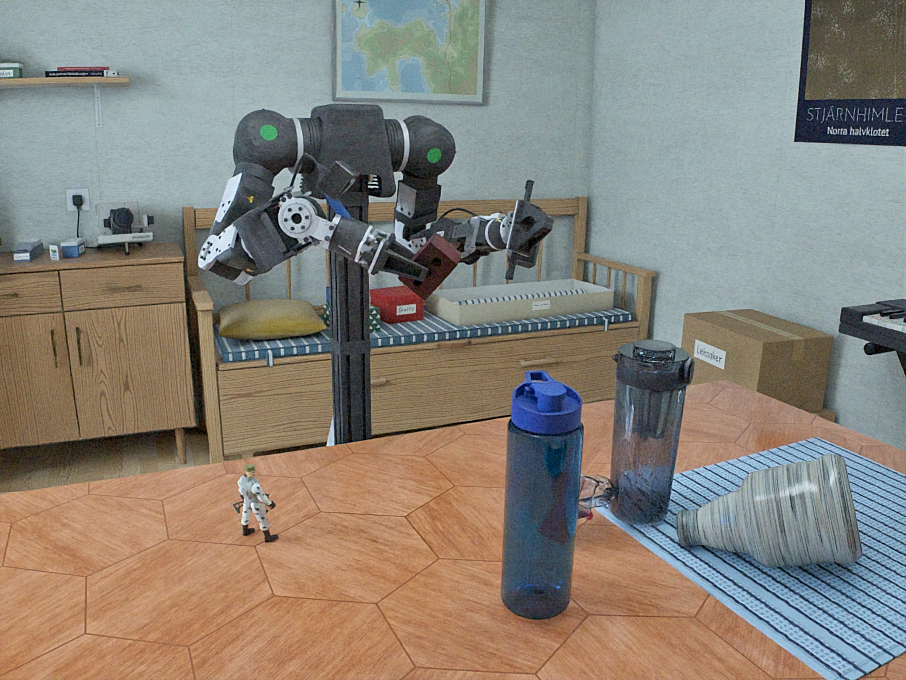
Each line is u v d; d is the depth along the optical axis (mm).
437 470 1044
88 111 2589
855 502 935
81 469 2614
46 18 2450
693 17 2726
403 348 2686
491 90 3201
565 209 3433
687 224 2898
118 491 956
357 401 1407
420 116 1370
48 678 601
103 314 2393
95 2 2502
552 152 3398
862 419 2214
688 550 830
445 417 2838
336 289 1353
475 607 731
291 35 2810
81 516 886
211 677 618
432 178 1381
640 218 3173
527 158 3354
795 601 726
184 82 2699
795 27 2291
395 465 1059
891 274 2074
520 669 639
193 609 714
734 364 2256
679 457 1091
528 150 3346
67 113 2562
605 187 3389
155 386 2522
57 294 2318
